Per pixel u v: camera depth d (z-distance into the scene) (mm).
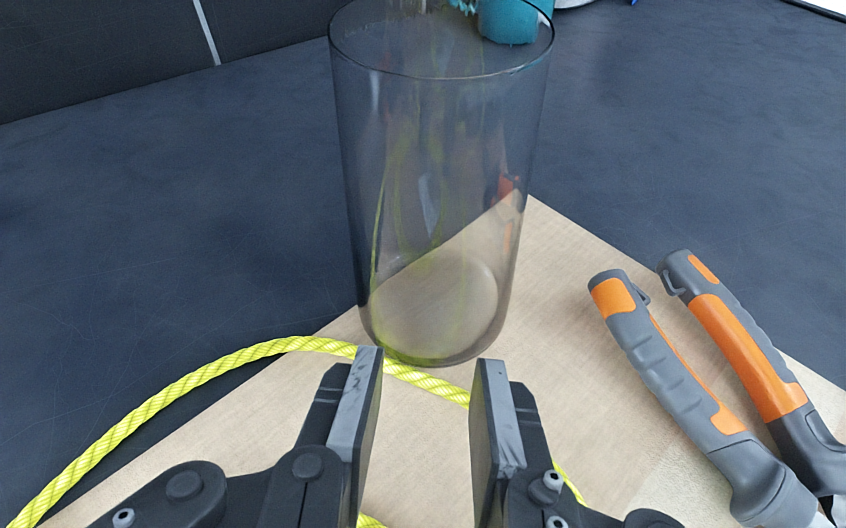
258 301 254
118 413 212
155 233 289
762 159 342
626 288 219
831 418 207
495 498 85
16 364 228
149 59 407
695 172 332
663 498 185
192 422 205
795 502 166
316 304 253
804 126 372
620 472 191
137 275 267
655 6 539
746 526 169
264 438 200
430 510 182
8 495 189
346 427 88
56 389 220
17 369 227
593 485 188
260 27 445
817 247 283
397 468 192
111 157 342
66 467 196
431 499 184
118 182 323
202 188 319
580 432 202
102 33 376
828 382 218
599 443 199
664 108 389
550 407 210
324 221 297
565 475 185
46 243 283
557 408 210
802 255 278
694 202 310
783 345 237
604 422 205
